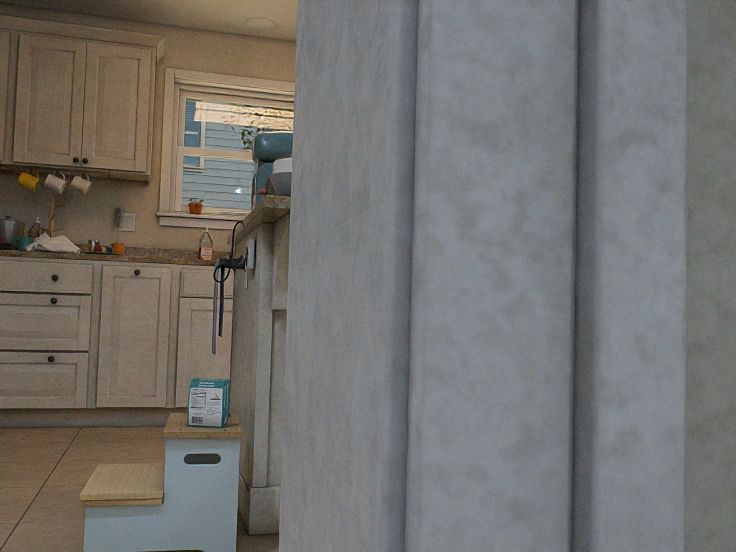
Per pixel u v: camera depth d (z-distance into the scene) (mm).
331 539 186
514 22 152
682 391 151
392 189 153
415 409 145
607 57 150
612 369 147
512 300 149
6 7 4421
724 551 171
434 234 145
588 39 155
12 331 3751
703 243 173
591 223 151
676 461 150
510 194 150
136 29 4621
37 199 4421
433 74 147
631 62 151
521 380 149
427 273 145
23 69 4125
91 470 2839
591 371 148
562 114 154
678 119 154
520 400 149
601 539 145
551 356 151
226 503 1829
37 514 2208
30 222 4405
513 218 150
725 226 175
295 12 4419
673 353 151
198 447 1822
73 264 3842
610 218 148
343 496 176
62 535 2009
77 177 4229
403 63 155
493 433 147
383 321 152
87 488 1802
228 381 1922
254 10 4408
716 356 173
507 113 151
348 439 174
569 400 152
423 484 143
